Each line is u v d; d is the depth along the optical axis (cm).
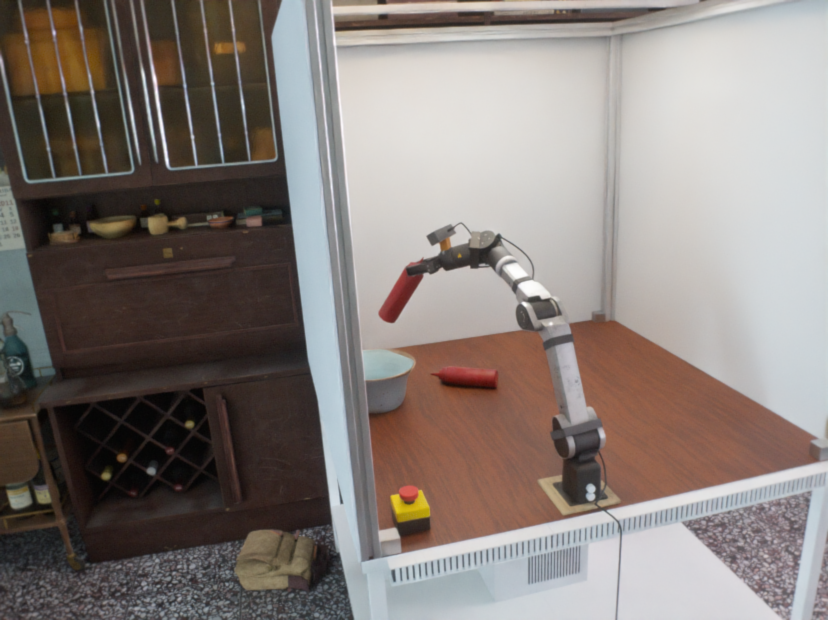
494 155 224.2
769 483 142.3
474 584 198.6
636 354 216.3
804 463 148.1
